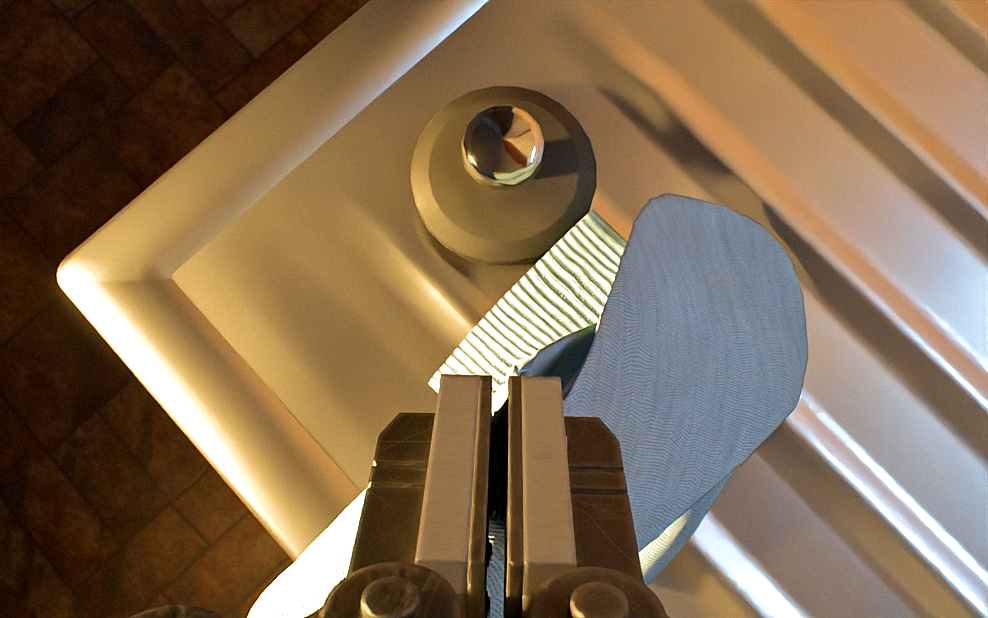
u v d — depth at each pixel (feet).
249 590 3.377
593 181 0.767
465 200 0.755
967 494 0.736
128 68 3.840
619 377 0.520
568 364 0.555
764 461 0.743
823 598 0.720
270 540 3.415
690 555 0.721
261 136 0.784
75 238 3.680
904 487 0.738
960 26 0.816
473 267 0.779
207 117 3.787
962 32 0.816
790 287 0.756
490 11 0.822
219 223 0.778
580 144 0.770
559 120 0.773
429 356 0.763
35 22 3.891
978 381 0.751
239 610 3.362
